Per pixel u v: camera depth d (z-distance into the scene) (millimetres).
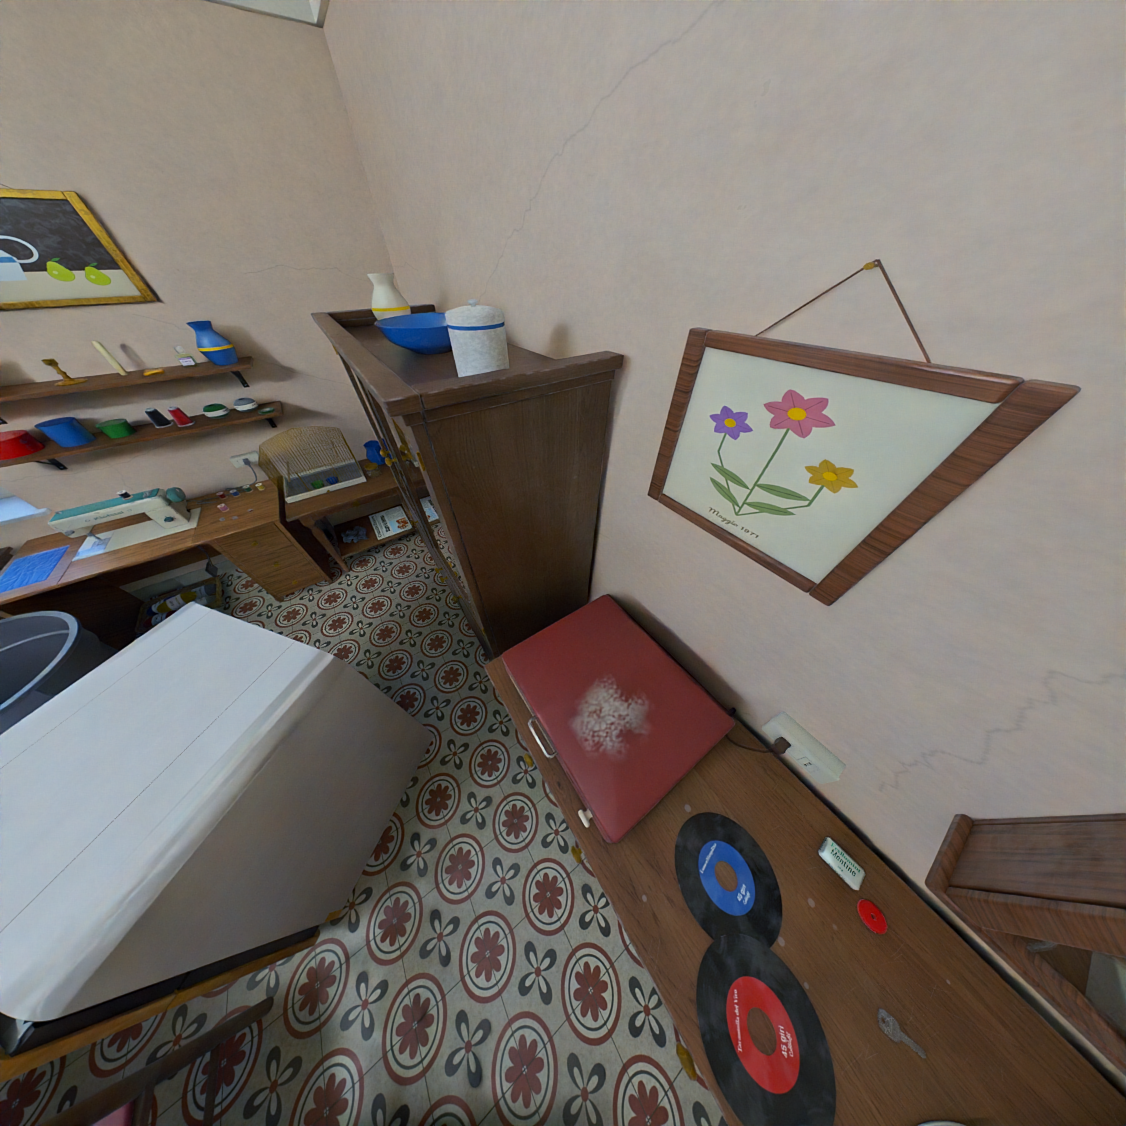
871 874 635
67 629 1387
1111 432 281
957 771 493
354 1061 852
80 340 1344
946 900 441
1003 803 462
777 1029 509
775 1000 529
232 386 1674
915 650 472
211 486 1877
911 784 562
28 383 1332
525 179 710
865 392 390
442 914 1040
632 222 553
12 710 1056
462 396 521
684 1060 525
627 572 1051
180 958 600
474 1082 828
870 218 341
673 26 405
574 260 692
